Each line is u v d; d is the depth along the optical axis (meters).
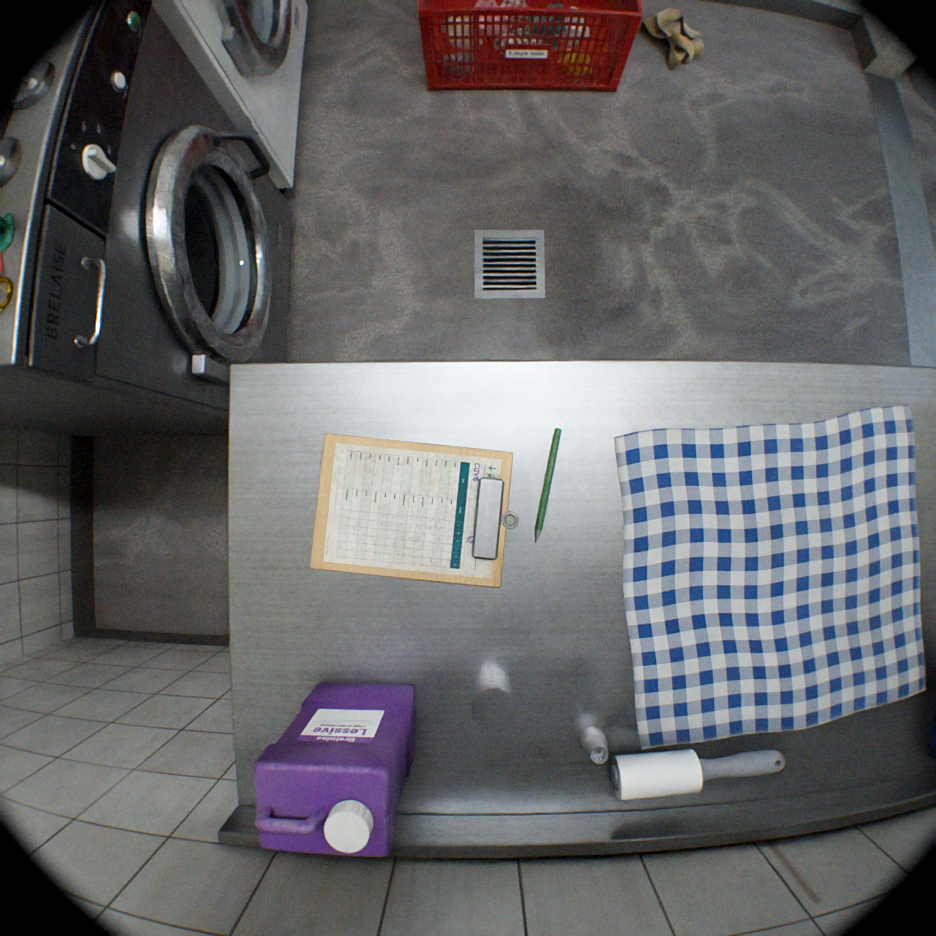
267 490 0.647
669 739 0.633
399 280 1.528
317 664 0.639
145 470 1.511
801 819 0.576
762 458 0.645
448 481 0.642
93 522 1.506
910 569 0.639
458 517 0.640
